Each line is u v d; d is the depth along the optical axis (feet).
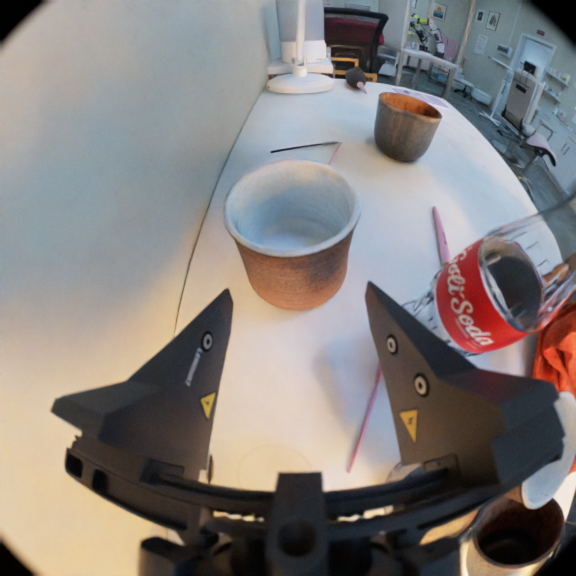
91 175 0.254
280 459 0.427
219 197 0.759
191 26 0.320
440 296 0.278
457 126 0.978
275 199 0.519
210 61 0.514
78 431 0.217
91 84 0.166
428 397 0.167
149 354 0.466
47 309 0.200
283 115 1.014
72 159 0.202
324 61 1.353
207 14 0.348
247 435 0.456
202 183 0.694
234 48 0.659
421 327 0.213
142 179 0.397
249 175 0.414
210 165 0.732
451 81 3.297
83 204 0.253
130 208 0.378
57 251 0.215
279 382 0.502
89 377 0.274
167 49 0.294
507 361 0.438
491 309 0.183
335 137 0.875
